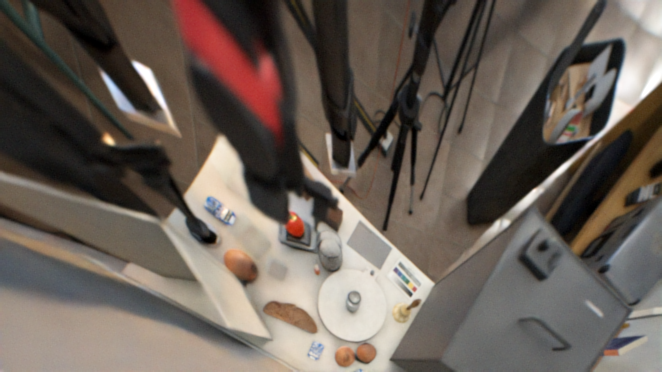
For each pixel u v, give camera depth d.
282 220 0.292
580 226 1.583
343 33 0.382
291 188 0.313
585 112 1.064
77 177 0.289
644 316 0.709
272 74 0.218
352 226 0.626
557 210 1.487
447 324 0.412
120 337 0.220
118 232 0.366
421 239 1.416
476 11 0.987
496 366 0.383
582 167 1.525
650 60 1.738
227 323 0.358
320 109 1.196
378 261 0.655
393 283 0.676
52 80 0.984
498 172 1.218
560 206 1.483
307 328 0.602
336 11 0.356
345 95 0.444
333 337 0.638
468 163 1.461
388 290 0.675
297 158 0.288
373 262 0.651
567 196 1.486
